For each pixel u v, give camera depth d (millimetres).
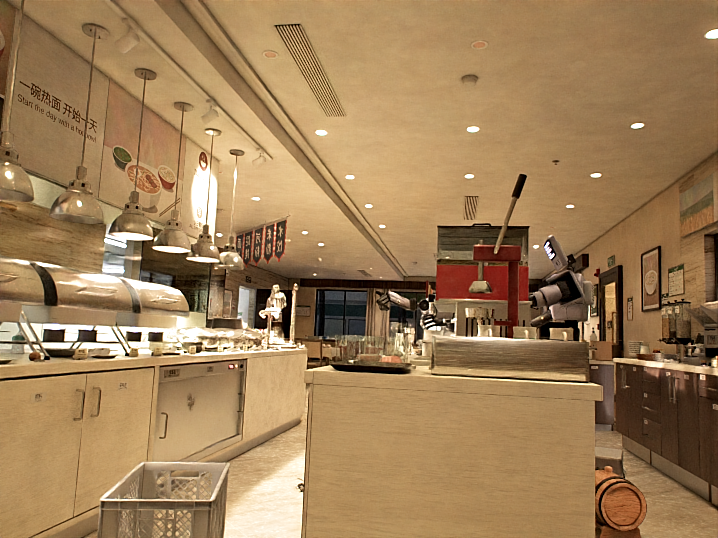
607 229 8850
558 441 1542
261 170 5880
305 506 1637
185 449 3614
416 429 1610
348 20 3305
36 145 3191
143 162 4271
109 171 3860
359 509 1610
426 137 5162
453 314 3799
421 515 1580
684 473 4198
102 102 3768
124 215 3544
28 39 3114
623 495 2876
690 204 5705
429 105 4454
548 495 1530
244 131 4721
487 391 1589
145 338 3961
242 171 5946
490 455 1567
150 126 4356
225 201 7355
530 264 13100
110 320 3106
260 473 4024
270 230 8264
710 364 4220
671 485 4187
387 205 7873
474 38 3442
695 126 4646
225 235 9967
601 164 5714
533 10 3128
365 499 1611
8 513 2177
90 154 3658
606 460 3733
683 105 4258
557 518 1519
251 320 14290
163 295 3637
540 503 1531
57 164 3360
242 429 4566
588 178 6209
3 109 2961
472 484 1566
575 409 1544
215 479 2565
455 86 4103
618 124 4673
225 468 2486
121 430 2903
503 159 5688
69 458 2515
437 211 8110
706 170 5424
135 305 3319
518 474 1549
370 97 4353
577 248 10686
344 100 4428
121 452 2907
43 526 2365
